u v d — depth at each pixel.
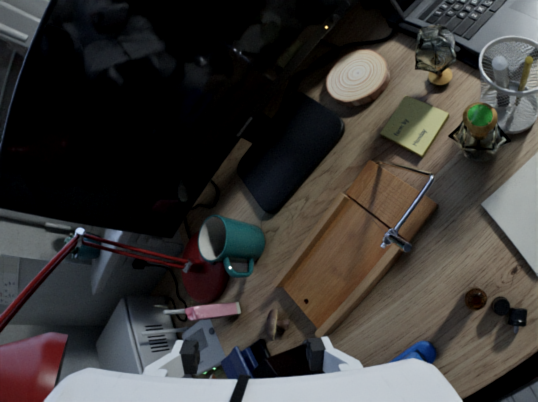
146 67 0.264
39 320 0.712
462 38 0.305
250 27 0.295
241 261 0.453
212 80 0.322
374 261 0.337
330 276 0.371
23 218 0.546
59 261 0.326
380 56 0.390
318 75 0.489
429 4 0.344
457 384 0.246
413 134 0.343
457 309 0.272
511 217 0.251
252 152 0.536
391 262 0.320
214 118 0.365
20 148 0.226
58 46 0.190
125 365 0.631
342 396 0.102
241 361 0.362
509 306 0.222
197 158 0.396
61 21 0.176
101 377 0.098
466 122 0.227
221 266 0.514
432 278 0.301
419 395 0.097
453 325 0.270
